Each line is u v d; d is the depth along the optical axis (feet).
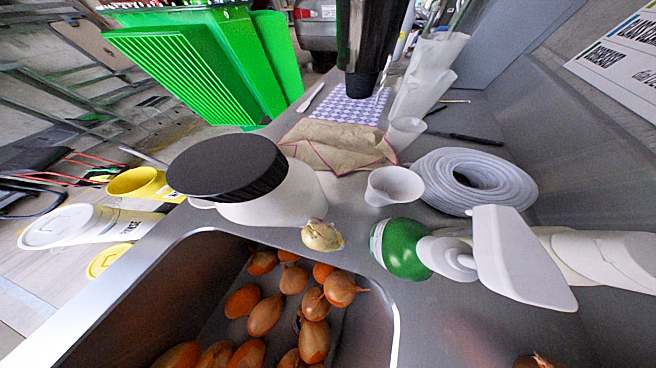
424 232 0.363
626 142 0.520
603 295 0.451
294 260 1.137
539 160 0.750
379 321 0.591
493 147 0.953
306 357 0.798
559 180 0.647
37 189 4.033
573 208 0.577
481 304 0.502
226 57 3.279
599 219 0.509
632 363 0.379
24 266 3.137
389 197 0.737
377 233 0.507
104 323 0.532
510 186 0.588
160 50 2.679
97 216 2.257
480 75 1.321
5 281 2.978
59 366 0.465
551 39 1.000
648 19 0.597
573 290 0.506
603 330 0.431
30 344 0.483
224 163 0.218
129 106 6.038
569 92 0.744
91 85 5.119
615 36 0.675
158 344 0.759
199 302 0.925
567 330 0.459
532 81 0.955
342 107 1.307
